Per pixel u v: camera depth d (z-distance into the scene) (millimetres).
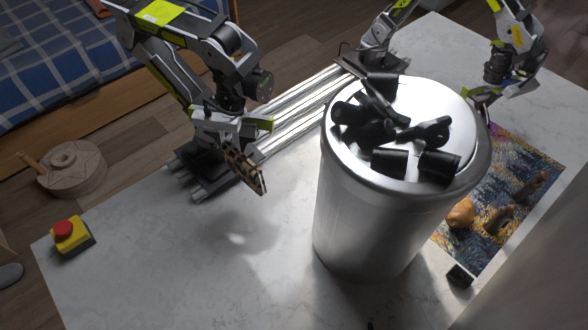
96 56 1714
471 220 819
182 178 920
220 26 613
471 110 519
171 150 1939
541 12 2763
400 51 1277
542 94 1142
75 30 1807
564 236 525
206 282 785
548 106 1109
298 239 845
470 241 839
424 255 820
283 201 907
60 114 1792
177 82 758
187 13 649
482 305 625
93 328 728
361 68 1140
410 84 560
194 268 804
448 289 773
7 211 1716
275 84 2255
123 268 804
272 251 827
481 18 2706
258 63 658
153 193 923
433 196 458
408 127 525
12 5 1919
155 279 789
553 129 1051
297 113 1061
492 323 477
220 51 589
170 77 749
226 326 730
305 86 1121
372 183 469
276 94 2200
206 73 2323
